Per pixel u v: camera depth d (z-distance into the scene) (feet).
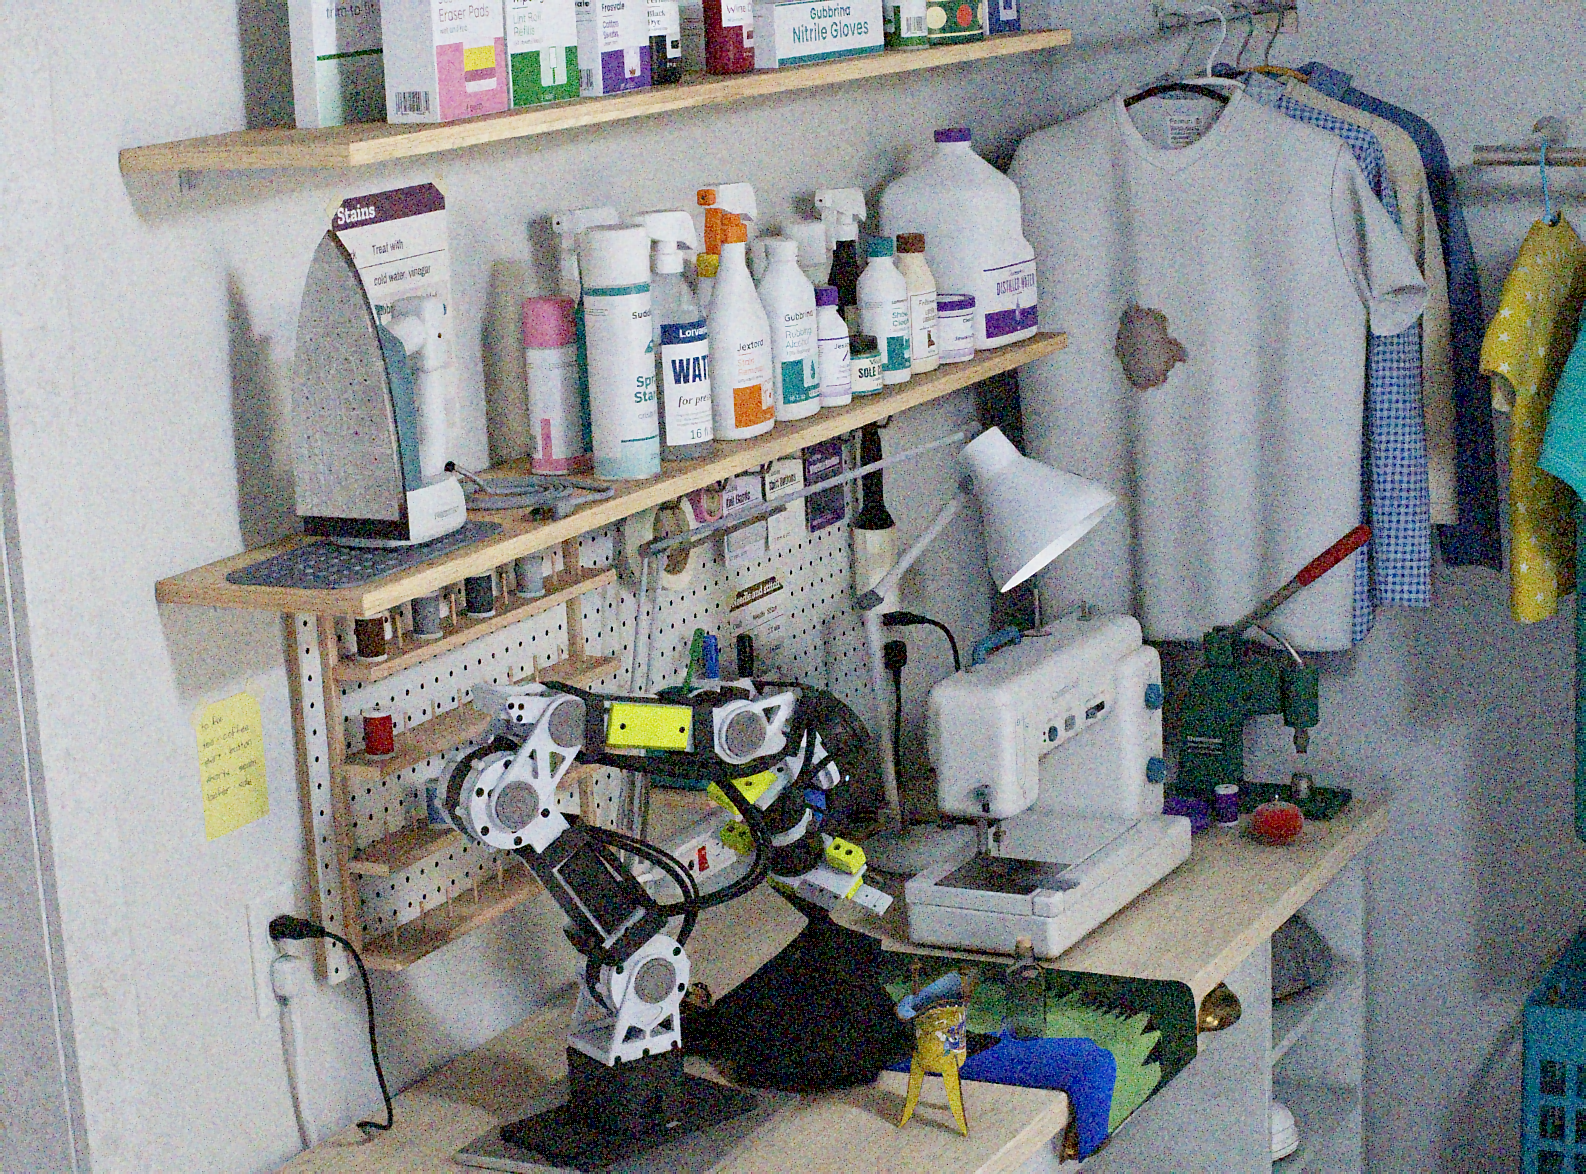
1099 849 11.517
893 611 12.713
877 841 12.347
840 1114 9.782
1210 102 12.871
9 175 8.271
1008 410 14.259
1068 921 11.093
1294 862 12.017
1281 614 13.024
